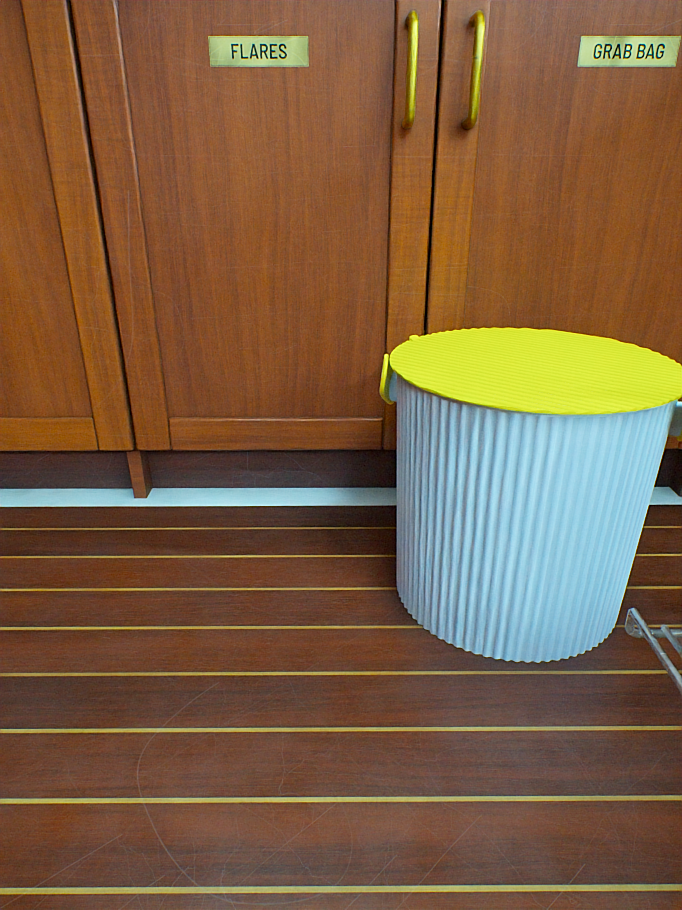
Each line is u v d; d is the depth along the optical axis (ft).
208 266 2.424
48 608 2.186
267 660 1.958
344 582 2.320
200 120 2.218
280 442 2.710
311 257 2.412
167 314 2.500
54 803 1.523
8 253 2.400
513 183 2.307
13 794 1.545
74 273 2.413
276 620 2.128
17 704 1.800
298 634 2.065
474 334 2.247
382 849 1.421
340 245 2.394
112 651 1.994
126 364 2.564
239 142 2.247
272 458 2.922
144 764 1.621
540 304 2.490
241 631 2.079
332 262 2.420
